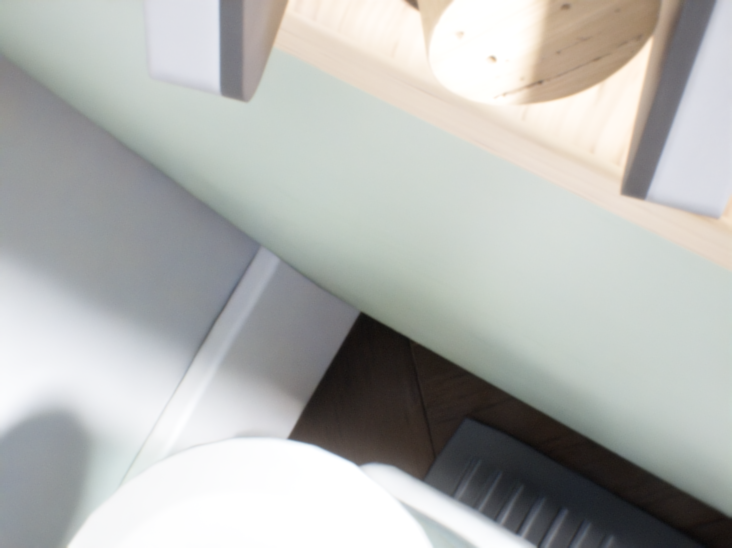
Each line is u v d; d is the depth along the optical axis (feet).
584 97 0.626
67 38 1.581
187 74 0.387
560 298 1.376
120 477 2.983
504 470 3.154
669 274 0.999
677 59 0.343
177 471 2.133
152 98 1.662
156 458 2.973
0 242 2.436
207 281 2.933
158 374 2.936
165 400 2.992
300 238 2.286
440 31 0.358
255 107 1.312
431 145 1.035
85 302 2.669
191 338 2.972
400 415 3.269
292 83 1.106
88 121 2.478
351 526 2.029
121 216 2.646
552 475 3.122
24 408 2.661
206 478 2.108
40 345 2.623
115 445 2.924
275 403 3.219
